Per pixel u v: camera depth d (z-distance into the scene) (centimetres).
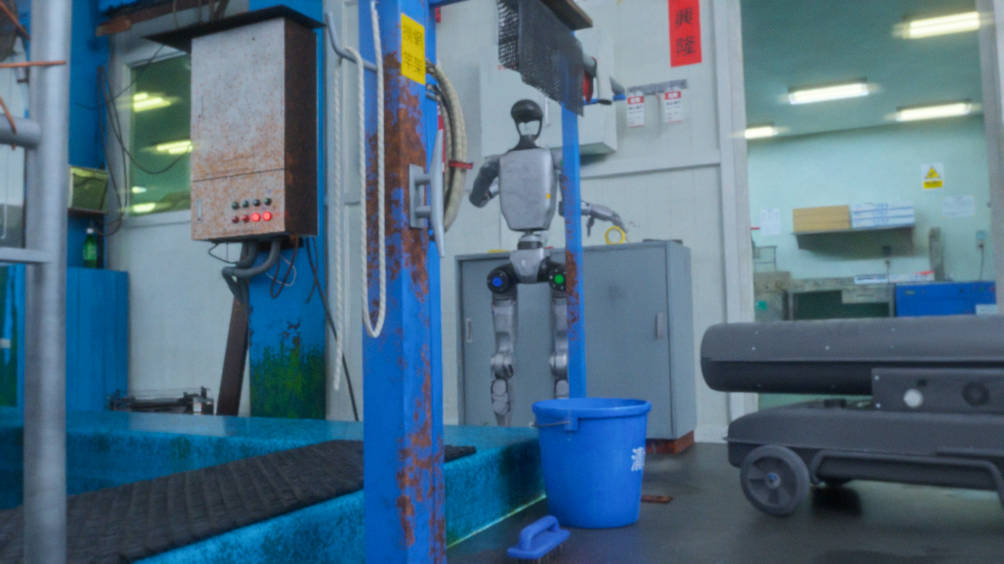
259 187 369.0
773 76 671.8
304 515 135.1
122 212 467.5
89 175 449.9
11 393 412.1
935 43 595.6
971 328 185.8
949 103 754.1
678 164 336.5
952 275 763.6
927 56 625.3
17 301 413.5
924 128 829.3
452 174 135.8
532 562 161.4
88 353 449.6
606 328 309.8
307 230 376.3
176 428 261.5
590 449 189.6
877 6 523.5
